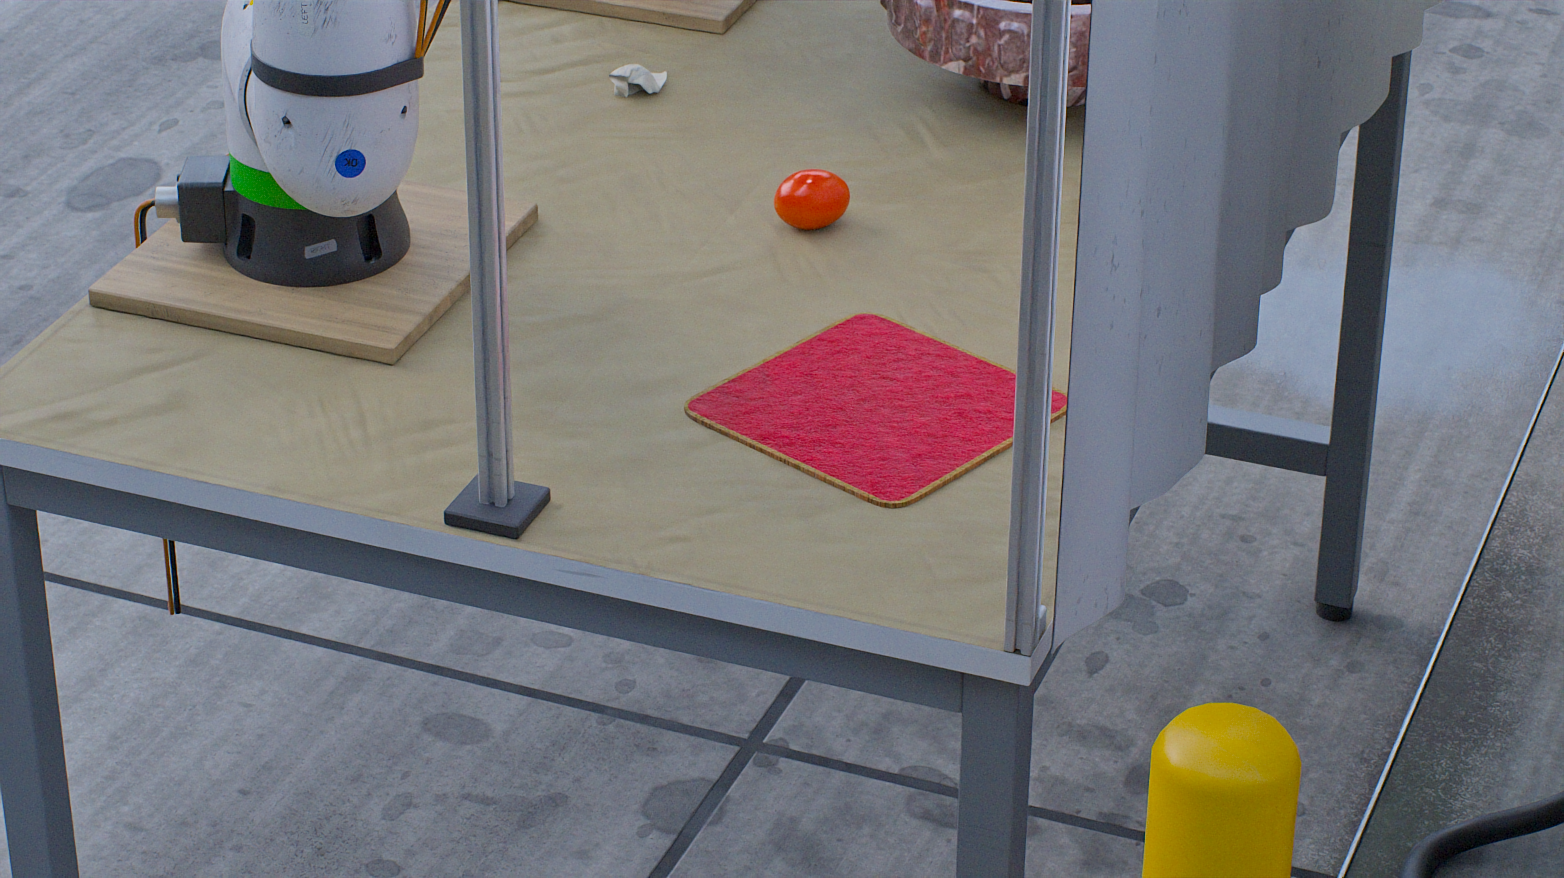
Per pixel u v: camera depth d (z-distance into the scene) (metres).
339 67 2.548
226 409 2.675
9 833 2.849
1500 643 3.607
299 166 2.591
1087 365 2.306
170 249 2.876
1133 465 2.533
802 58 3.264
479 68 2.358
